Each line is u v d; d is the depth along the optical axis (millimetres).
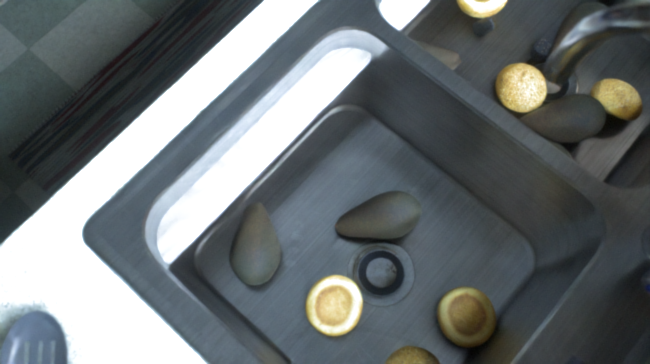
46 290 649
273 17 751
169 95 719
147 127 706
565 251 749
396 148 890
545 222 781
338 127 900
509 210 825
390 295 824
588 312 637
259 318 815
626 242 660
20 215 1620
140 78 1738
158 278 650
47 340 625
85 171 690
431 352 801
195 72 728
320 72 770
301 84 765
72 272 655
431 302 821
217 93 720
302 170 880
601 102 862
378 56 772
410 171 879
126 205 675
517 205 800
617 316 636
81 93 1724
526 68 891
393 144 892
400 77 772
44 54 1770
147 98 1718
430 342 805
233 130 713
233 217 859
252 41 741
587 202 684
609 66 930
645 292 643
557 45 900
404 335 808
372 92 853
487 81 923
